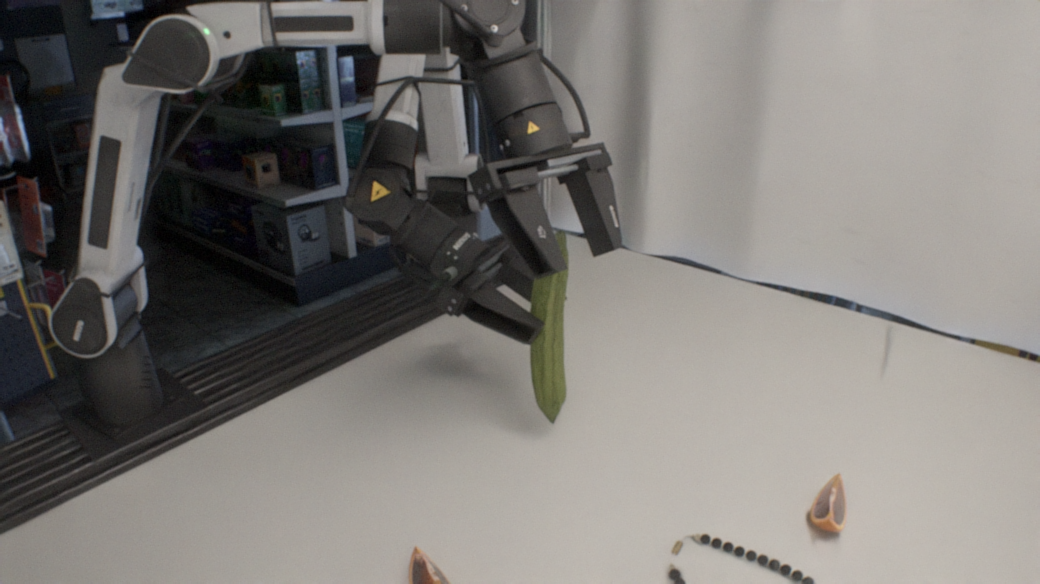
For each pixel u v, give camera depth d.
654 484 0.618
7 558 0.514
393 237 0.679
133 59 0.485
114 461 0.612
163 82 0.495
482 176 0.491
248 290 3.080
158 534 0.552
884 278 0.927
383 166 0.686
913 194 0.864
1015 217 0.775
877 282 0.936
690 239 1.119
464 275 0.645
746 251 1.038
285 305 2.927
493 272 0.686
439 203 0.956
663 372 0.802
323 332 0.842
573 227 1.264
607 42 1.089
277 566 0.525
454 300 0.618
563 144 0.524
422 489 0.616
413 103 0.716
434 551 0.544
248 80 2.859
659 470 0.636
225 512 0.581
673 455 0.657
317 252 2.945
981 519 0.548
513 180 0.490
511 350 0.856
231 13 0.495
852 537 0.541
